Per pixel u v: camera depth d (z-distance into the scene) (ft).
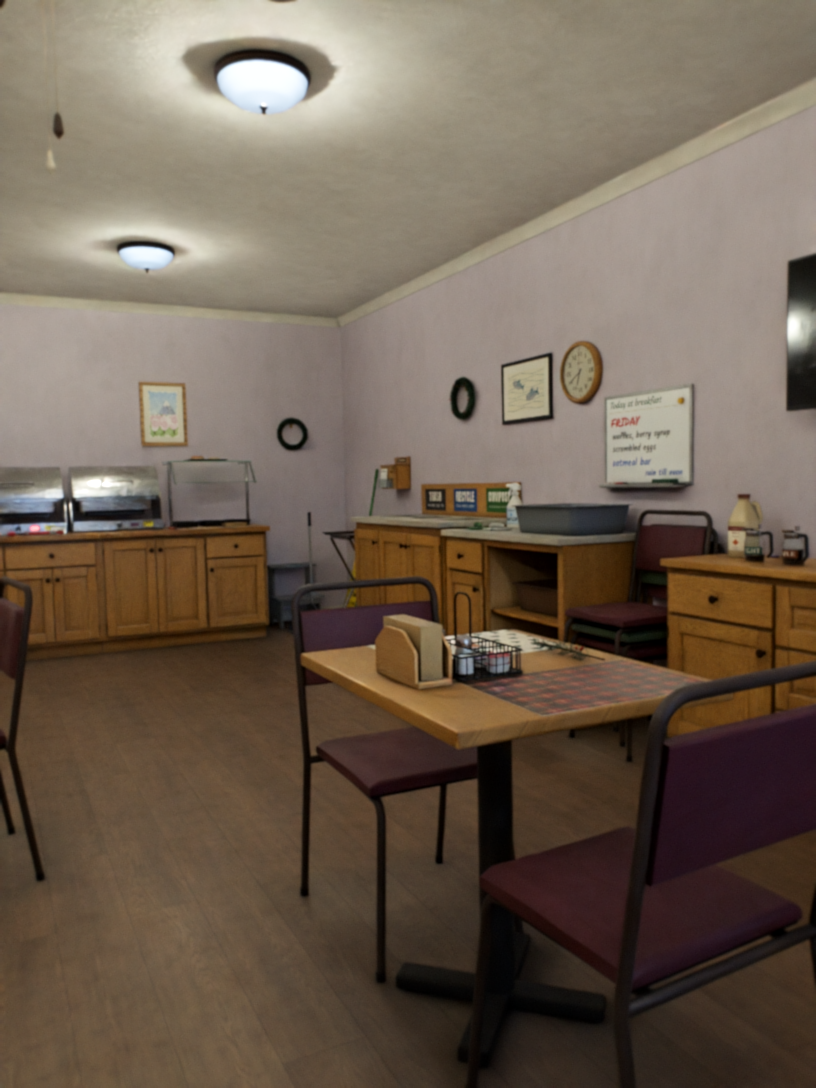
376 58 9.515
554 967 6.590
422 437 20.135
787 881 7.911
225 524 21.058
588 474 14.691
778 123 10.908
